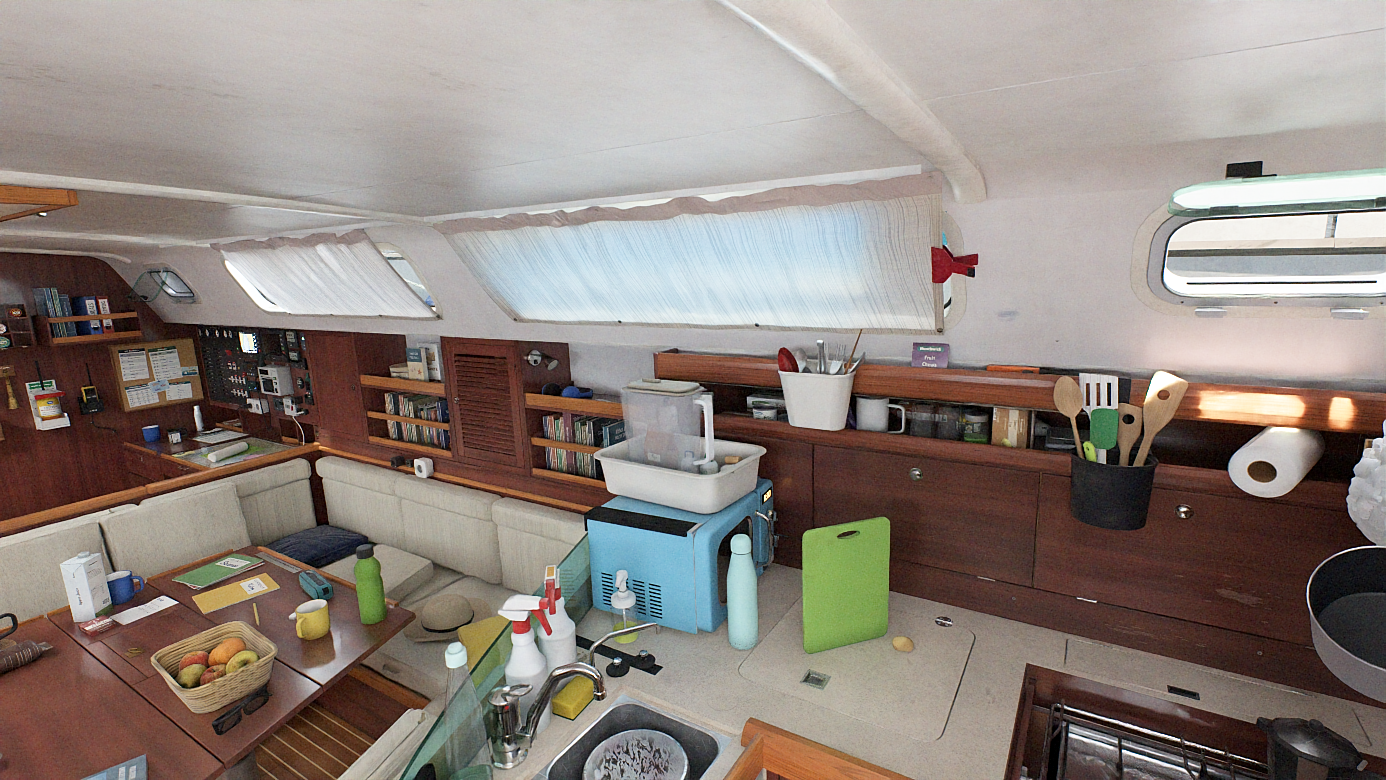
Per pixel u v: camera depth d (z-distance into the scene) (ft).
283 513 10.675
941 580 5.427
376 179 4.485
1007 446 5.070
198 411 13.945
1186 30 1.977
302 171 4.177
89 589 6.767
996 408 5.068
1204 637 4.502
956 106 2.771
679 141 3.394
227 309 11.524
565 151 3.625
